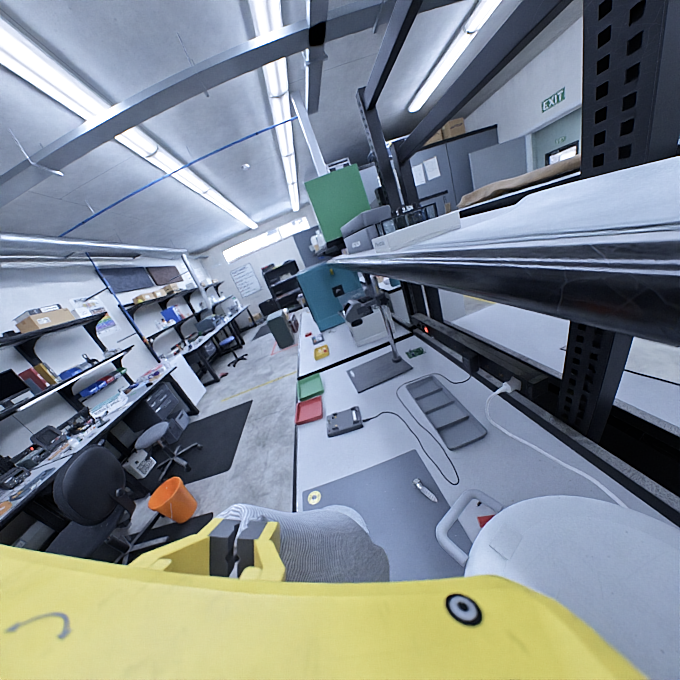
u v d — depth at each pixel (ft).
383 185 2.768
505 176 10.315
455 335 2.390
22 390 4.919
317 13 3.393
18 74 2.737
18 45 2.435
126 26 2.936
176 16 3.098
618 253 0.194
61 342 7.129
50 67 2.846
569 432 1.339
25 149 3.964
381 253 1.078
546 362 2.075
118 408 6.641
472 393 2.140
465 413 1.933
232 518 0.339
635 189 0.399
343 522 0.553
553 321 2.589
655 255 0.166
